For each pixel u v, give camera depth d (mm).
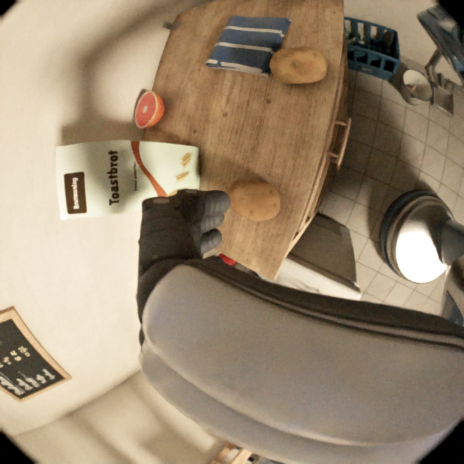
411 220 709
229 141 331
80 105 285
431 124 614
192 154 351
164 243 51
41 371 304
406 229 735
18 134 186
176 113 385
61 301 403
